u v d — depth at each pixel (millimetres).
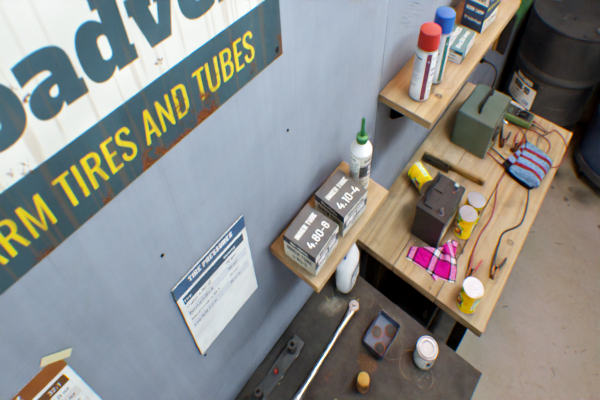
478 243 1699
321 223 1082
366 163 1156
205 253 904
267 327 1367
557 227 2782
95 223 629
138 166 651
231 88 756
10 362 603
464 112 1896
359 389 1380
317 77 990
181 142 710
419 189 1820
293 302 1471
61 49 484
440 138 2050
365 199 1157
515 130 2067
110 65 543
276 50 815
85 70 518
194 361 1056
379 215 1795
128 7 531
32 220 540
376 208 1203
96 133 567
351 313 1525
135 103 599
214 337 1082
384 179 1771
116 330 765
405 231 1744
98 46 520
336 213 1106
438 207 1605
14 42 442
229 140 815
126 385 859
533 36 2715
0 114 459
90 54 515
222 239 927
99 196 613
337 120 1172
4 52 438
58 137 524
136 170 651
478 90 1981
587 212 2845
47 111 500
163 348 917
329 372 1423
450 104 2194
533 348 2324
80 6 482
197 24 634
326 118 1112
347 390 1387
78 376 729
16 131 480
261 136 899
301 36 871
